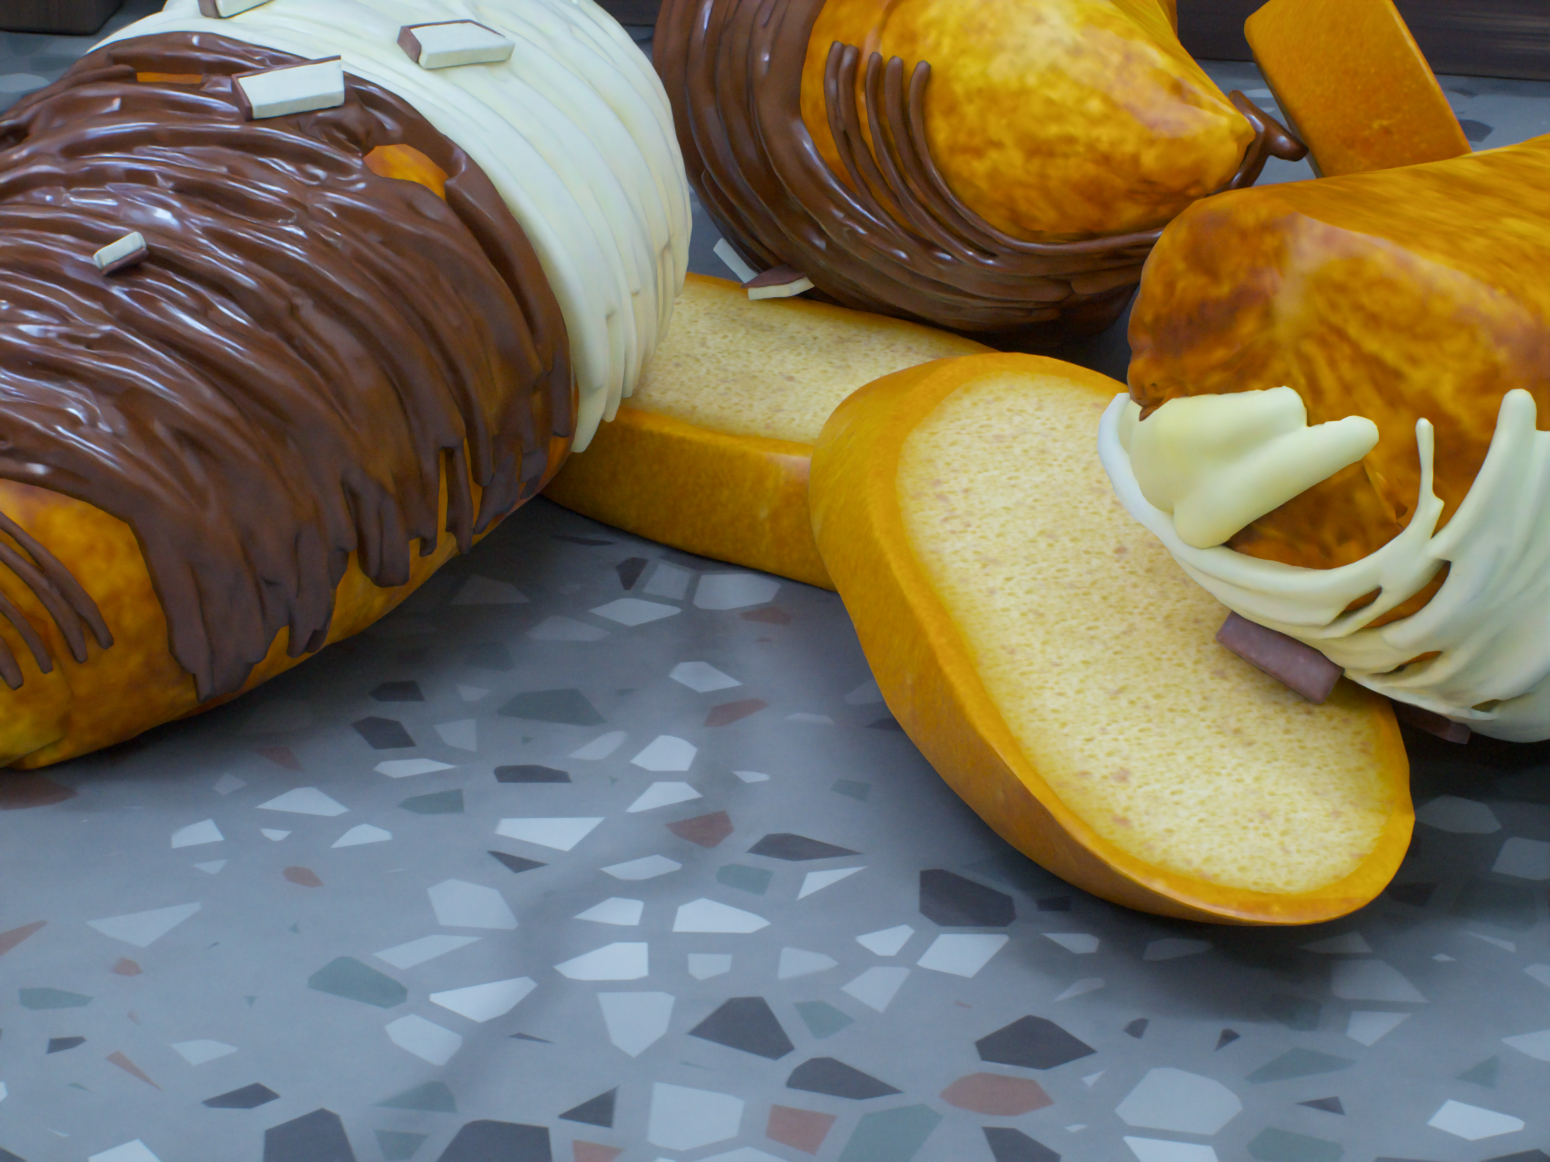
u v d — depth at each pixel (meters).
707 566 0.649
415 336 0.572
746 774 0.585
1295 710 0.557
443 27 0.599
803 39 0.665
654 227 0.620
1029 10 0.639
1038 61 0.636
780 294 0.694
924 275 0.665
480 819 0.571
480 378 0.583
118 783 0.578
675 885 0.555
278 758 0.586
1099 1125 0.503
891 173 0.654
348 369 0.568
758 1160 0.494
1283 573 0.536
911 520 0.582
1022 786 0.534
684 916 0.548
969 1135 0.500
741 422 0.649
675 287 0.633
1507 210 0.536
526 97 0.600
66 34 0.892
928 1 0.649
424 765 0.585
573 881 0.556
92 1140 0.494
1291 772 0.544
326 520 0.571
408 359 0.571
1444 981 0.536
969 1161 0.495
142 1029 0.518
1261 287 0.524
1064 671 0.557
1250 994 0.532
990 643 0.560
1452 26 0.882
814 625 0.630
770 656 0.620
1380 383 0.519
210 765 0.584
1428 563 0.522
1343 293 0.518
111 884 0.552
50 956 0.534
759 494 0.641
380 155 0.582
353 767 0.584
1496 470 0.513
